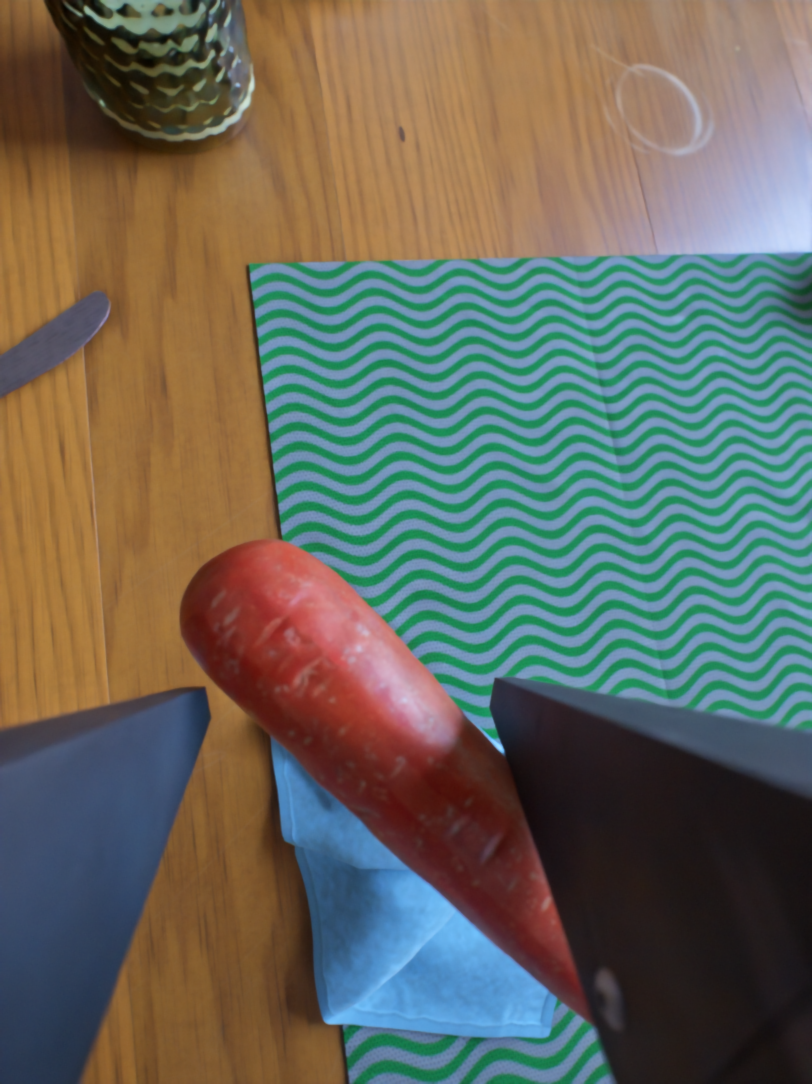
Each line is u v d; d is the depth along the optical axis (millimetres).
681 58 333
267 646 98
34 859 53
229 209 260
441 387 263
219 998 205
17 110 248
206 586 104
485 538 254
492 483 260
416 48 296
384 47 292
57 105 252
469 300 274
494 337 273
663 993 54
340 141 277
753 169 329
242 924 210
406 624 240
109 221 247
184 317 246
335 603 107
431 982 212
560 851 81
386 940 195
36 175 245
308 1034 208
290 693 97
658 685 258
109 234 246
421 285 271
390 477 251
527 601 253
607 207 303
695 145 323
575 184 301
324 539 240
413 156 284
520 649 248
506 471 262
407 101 289
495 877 94
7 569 216
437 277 273
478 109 297
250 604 100
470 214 285
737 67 341
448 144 290
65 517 223
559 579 258
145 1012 199
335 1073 208
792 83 348
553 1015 225
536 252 289
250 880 213
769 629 275
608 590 262
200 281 251
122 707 83
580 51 318
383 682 100
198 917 208
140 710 80
